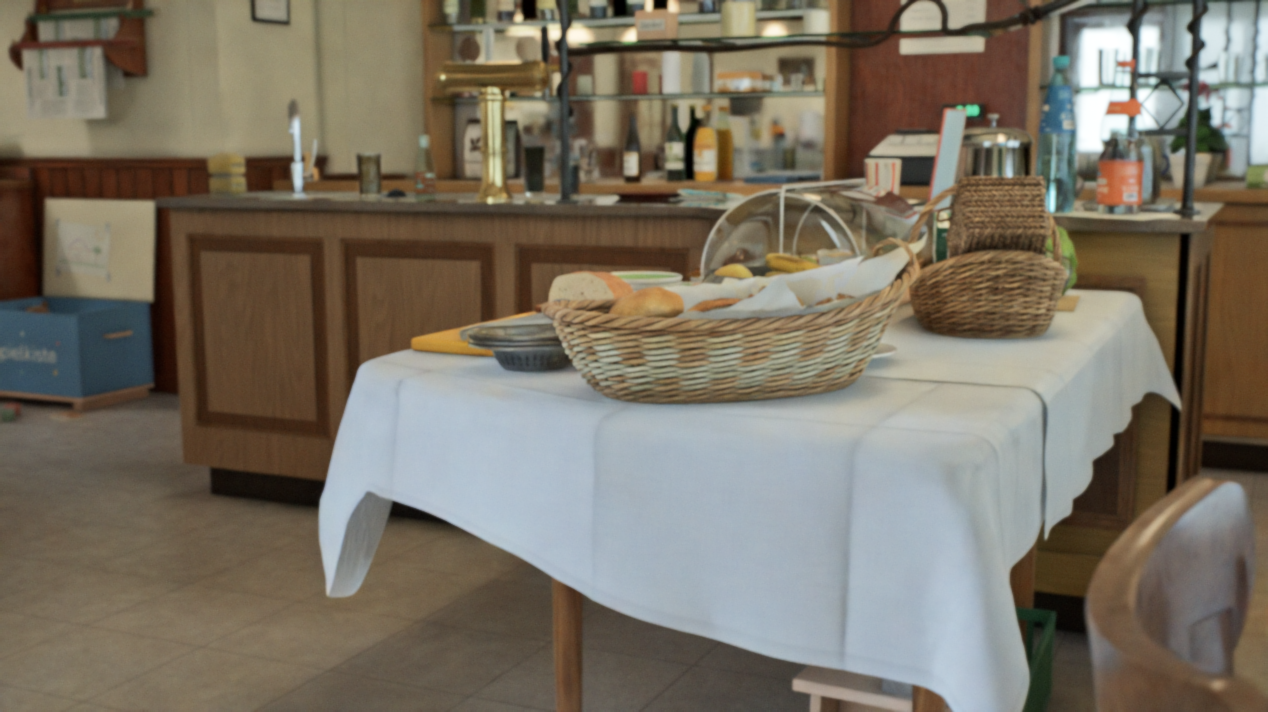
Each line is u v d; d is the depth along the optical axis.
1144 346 2.833
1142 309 2.887
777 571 1.502
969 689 1.374
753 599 1.518
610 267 3.612
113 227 6.046
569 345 1.680
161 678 2.849
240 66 5.881
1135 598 0.823
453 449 1.752
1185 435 3.077
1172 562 0.915
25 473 4.631
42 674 2.874
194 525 3.991
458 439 1.744
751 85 5.322
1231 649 0.970
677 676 2.848
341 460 2.006
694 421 1.566
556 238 3.662
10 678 2.853
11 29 6.214
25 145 6.275
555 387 1.787
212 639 3.072
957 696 1.388
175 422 5.468
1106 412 2.297
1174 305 2.865
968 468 1.430
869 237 3.109
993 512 1.461
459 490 1.749
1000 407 1.641
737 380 1.657
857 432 1.505
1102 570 0.856
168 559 3.665
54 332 5.684
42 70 5.910
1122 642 0.713
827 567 1.481
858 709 2.303
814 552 1.485
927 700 2.054
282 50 6.116
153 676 2.860
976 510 1.412
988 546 1.401
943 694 1.418
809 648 1.494
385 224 3.878
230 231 4.106
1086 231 2.916
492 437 1.693
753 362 1.647
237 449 4.209
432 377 1.868
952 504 1.416
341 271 3.964
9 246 6.142
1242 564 0.979
